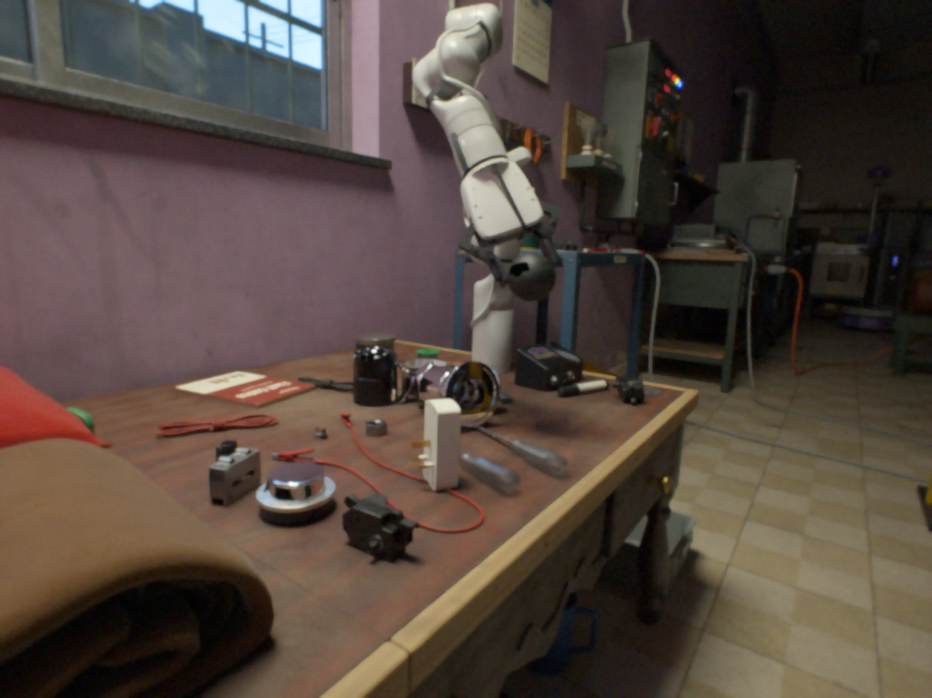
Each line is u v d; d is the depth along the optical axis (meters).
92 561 0.289
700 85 4.066
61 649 0.279
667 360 4.009
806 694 0.988
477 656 0.507
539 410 0.936
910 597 1.281
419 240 1.627
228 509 0.562
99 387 0.961
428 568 0.469
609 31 2.580
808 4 5.491
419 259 1.638
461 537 0.520
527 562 0.512
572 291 1.449
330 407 0.919
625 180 2.599
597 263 1.565
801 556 1.442
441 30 1.592
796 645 1.112
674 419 0.946
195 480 0.627
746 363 3.982
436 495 0.606
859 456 2.181
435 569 0.468
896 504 1.764
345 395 0.994
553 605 0.651
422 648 0.383
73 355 0.922
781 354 4.386
